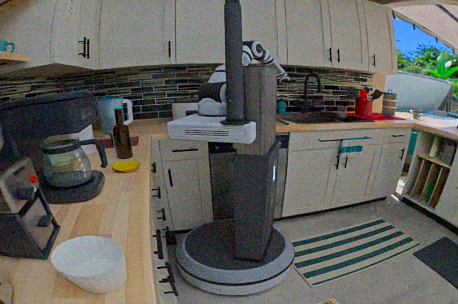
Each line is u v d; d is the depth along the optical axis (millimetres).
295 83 2016
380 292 1030
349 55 1688
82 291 284
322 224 1830
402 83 3276
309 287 1175
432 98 3695
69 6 742
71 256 327
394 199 2132
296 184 1722
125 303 274
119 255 340
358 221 1826
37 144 601
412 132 2504
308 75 1889
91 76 1638
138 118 1851
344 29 1592
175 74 1784
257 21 1454
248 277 1064
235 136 835
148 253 400
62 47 794
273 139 1096
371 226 1722
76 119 494
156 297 301
